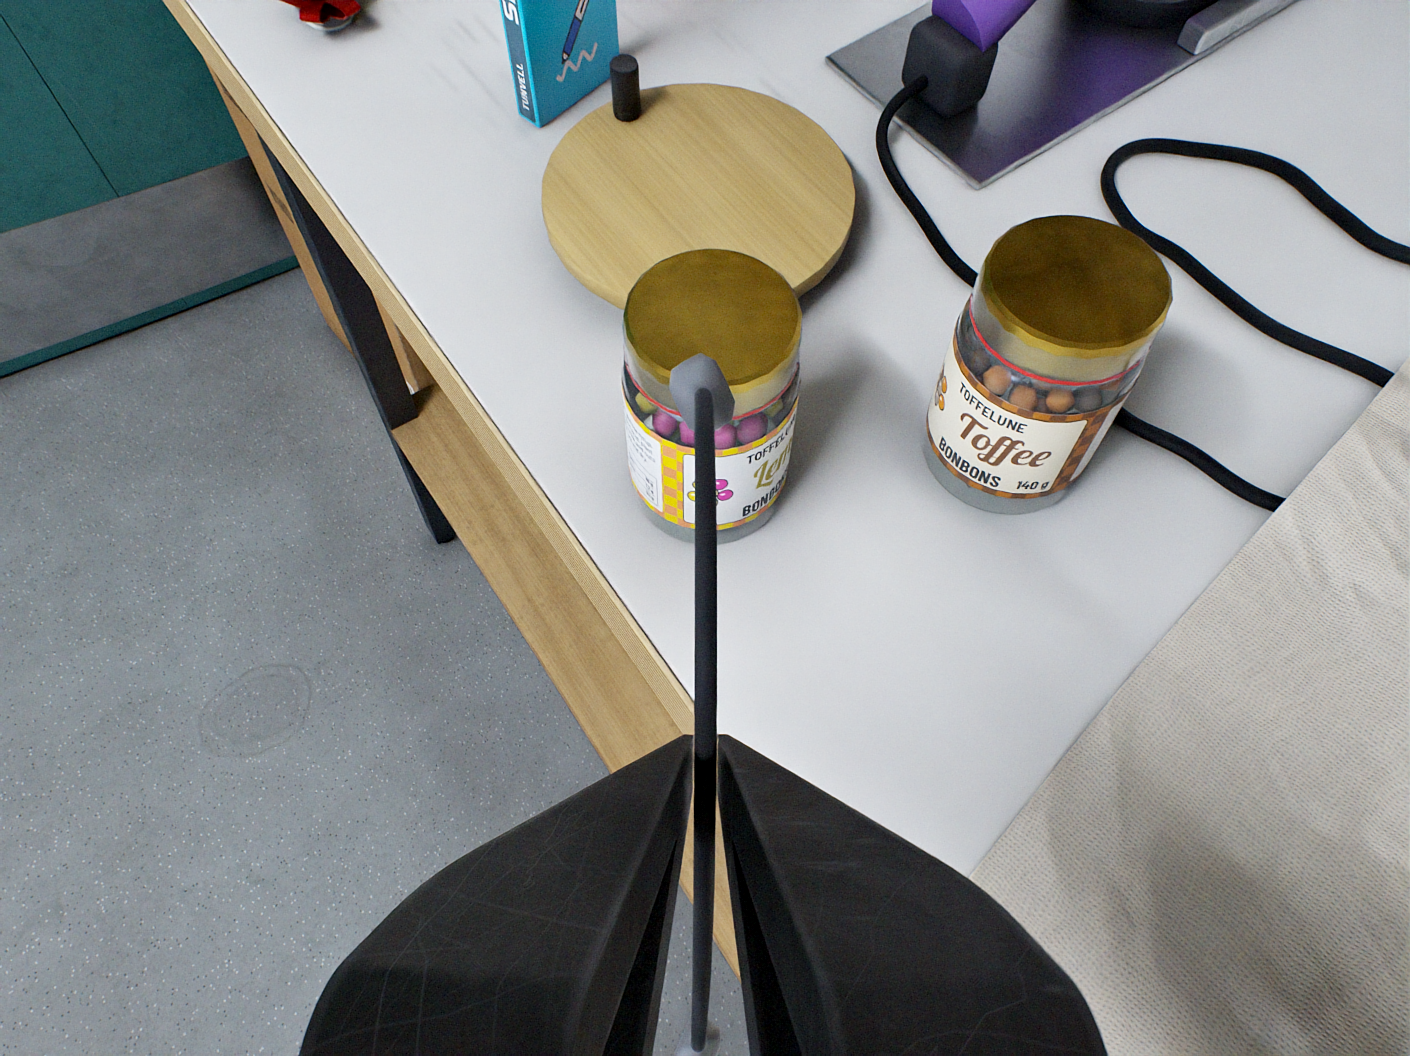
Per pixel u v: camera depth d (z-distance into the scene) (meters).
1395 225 0.455
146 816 1.226
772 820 0.104
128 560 1.414
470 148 0.483
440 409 1.221
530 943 0.075
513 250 0.447
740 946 0.120
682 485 0.333
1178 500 0.378
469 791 1.241
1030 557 0.364
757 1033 0.106
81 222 1.481
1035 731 0.328
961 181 0.475
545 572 1.099
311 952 1.144
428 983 0.070
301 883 1.183
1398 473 0.375
